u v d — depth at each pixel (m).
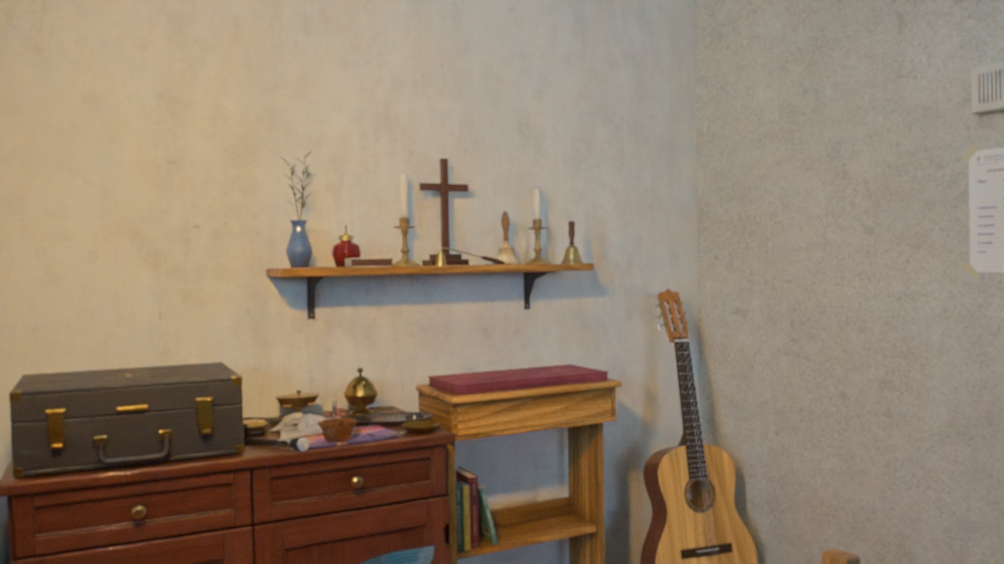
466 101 2.370
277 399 2.044
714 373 2.731
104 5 1.913
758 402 2.549
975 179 1.884
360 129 2.221
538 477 2.504
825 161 2.287
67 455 1.521
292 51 2.129
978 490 1.895
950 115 1.937
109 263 1.929
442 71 2.333
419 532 1.856
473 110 2.381
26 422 1.490
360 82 2.218
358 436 1.834
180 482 1.603
